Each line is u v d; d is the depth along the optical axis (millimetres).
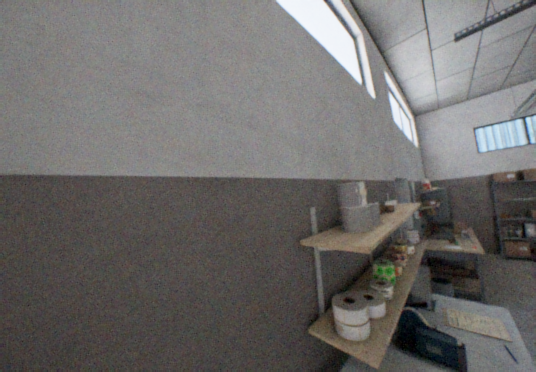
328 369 763
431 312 1306
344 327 600
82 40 330
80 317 288
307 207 781
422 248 1374
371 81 1902
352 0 1808
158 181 405
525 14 1975
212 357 433
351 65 1795
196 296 430
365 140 1445
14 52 266
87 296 299
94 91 338
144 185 385
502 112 3825
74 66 319
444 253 2744
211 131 512
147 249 374
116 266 334
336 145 1051
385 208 1203
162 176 412
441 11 1947
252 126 621
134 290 348
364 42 1970
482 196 4140
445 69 3042
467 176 4344
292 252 684
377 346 546
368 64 1927
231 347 471
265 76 699
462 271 2985
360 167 1283
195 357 406
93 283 307
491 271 3224
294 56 866
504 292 2559
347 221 743
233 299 496
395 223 802
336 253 909
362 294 772
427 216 4332
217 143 521
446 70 3071
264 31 731
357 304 621
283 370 585
